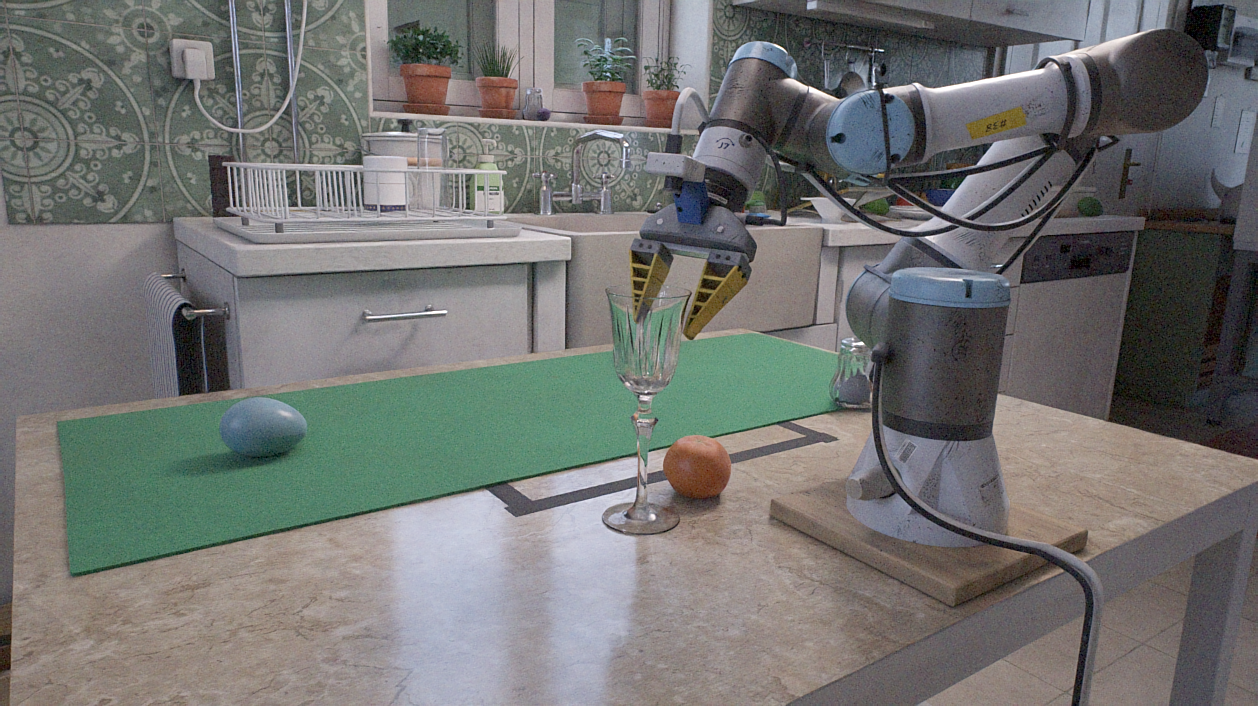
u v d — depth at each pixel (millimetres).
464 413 997
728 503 763
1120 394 4000
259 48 1643
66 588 589
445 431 930
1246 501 856
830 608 587
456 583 607
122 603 571
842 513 708
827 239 1820
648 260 748
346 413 985
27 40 1441
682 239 724
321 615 561
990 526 655
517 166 2007
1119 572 737
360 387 1096
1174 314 3768
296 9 1668
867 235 1883
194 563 627
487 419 977
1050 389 2528
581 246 1459
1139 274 3868
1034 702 1673
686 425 975
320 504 729
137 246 1592
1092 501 794
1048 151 662
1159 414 3705
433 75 1878
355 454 852
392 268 1269
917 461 657
